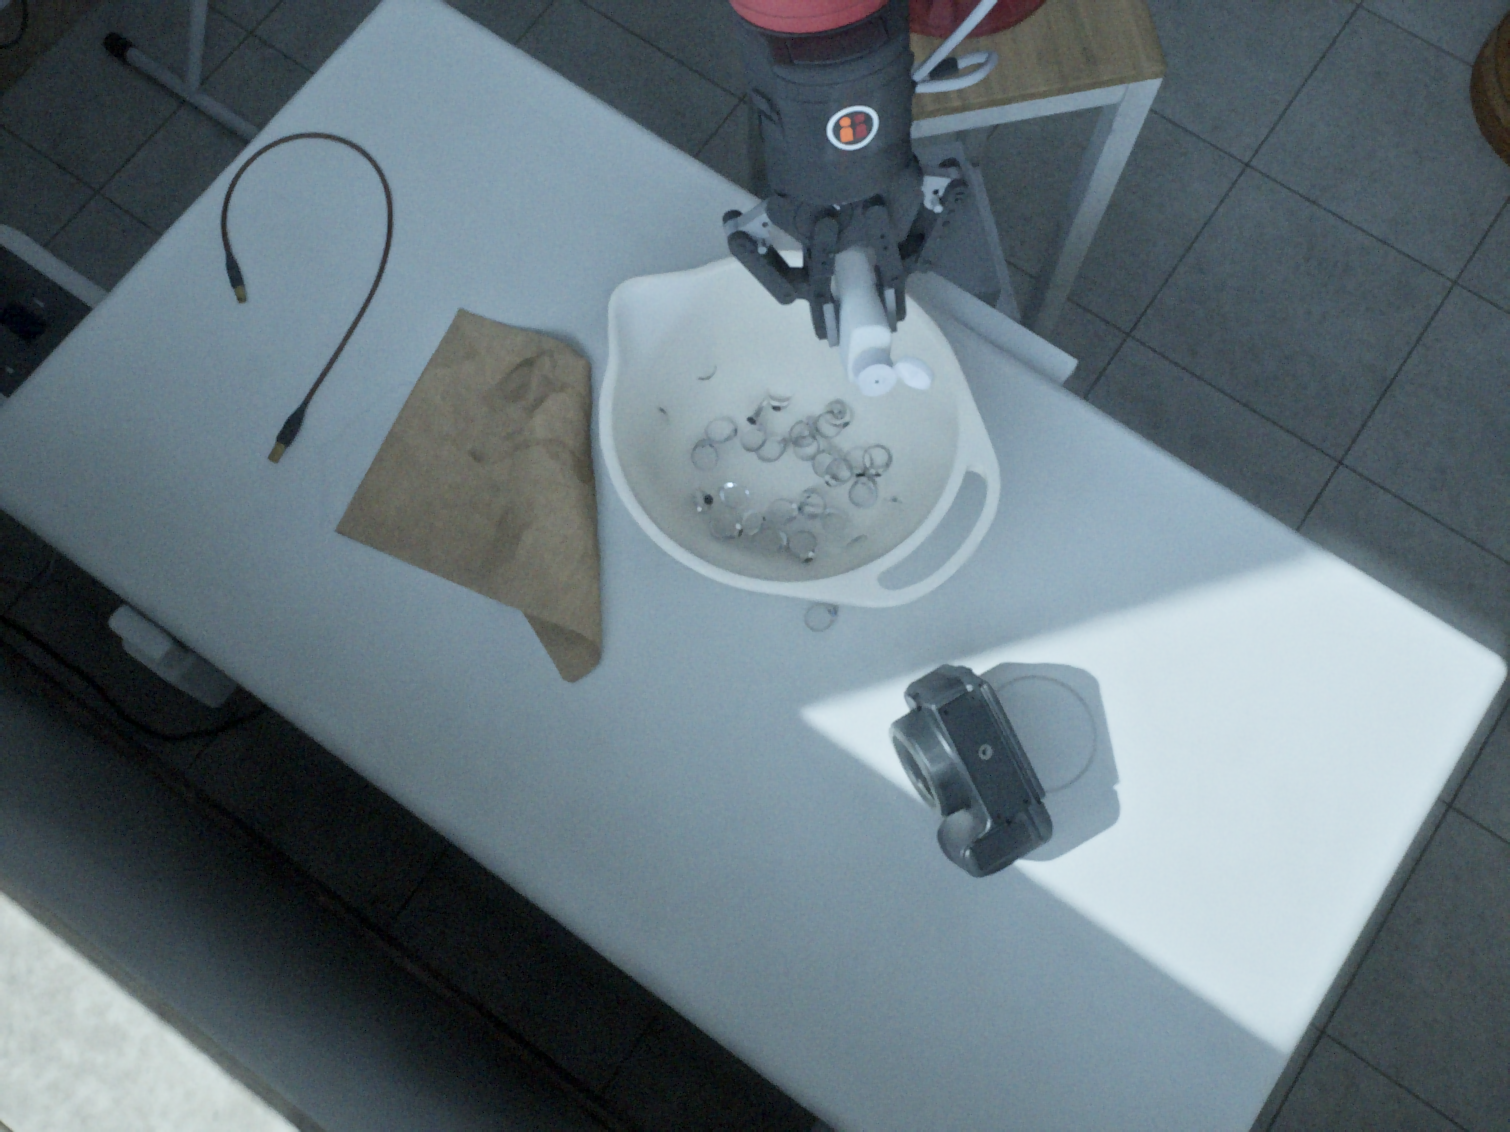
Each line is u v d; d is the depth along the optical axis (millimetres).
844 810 982
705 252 1109
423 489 1049
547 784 987
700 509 1028
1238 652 1015
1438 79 2148
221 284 1101
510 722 1000
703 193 1124
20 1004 541
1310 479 1961
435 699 1005
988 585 1029
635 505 912
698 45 2168
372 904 1793
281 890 1586
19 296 1462
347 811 1828
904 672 1010
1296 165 2106
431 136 1139
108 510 1046
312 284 1101
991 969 951
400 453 1058
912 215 1798
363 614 1023
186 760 1847
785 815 981
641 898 964
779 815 981
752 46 663
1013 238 2071
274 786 1837
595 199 1123
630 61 2160
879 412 1037
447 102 1149
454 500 1046
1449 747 995
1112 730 998
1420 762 992
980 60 714
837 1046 936
